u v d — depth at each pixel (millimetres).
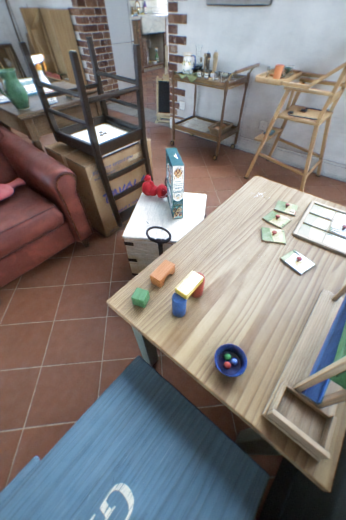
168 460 533
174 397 618
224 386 528
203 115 2794
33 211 1212
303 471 441
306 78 1887
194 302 677
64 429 943
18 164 1302
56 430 941
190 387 1049
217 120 2719
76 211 1358
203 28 2276
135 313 652
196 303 675
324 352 528
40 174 1192
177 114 3014
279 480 796
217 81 2199
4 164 1390
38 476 516
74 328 1236
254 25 2025
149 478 513
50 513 480
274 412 451
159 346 591
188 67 2216
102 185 1445
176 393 625
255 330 620
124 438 559
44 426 951
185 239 855
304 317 645
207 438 560
